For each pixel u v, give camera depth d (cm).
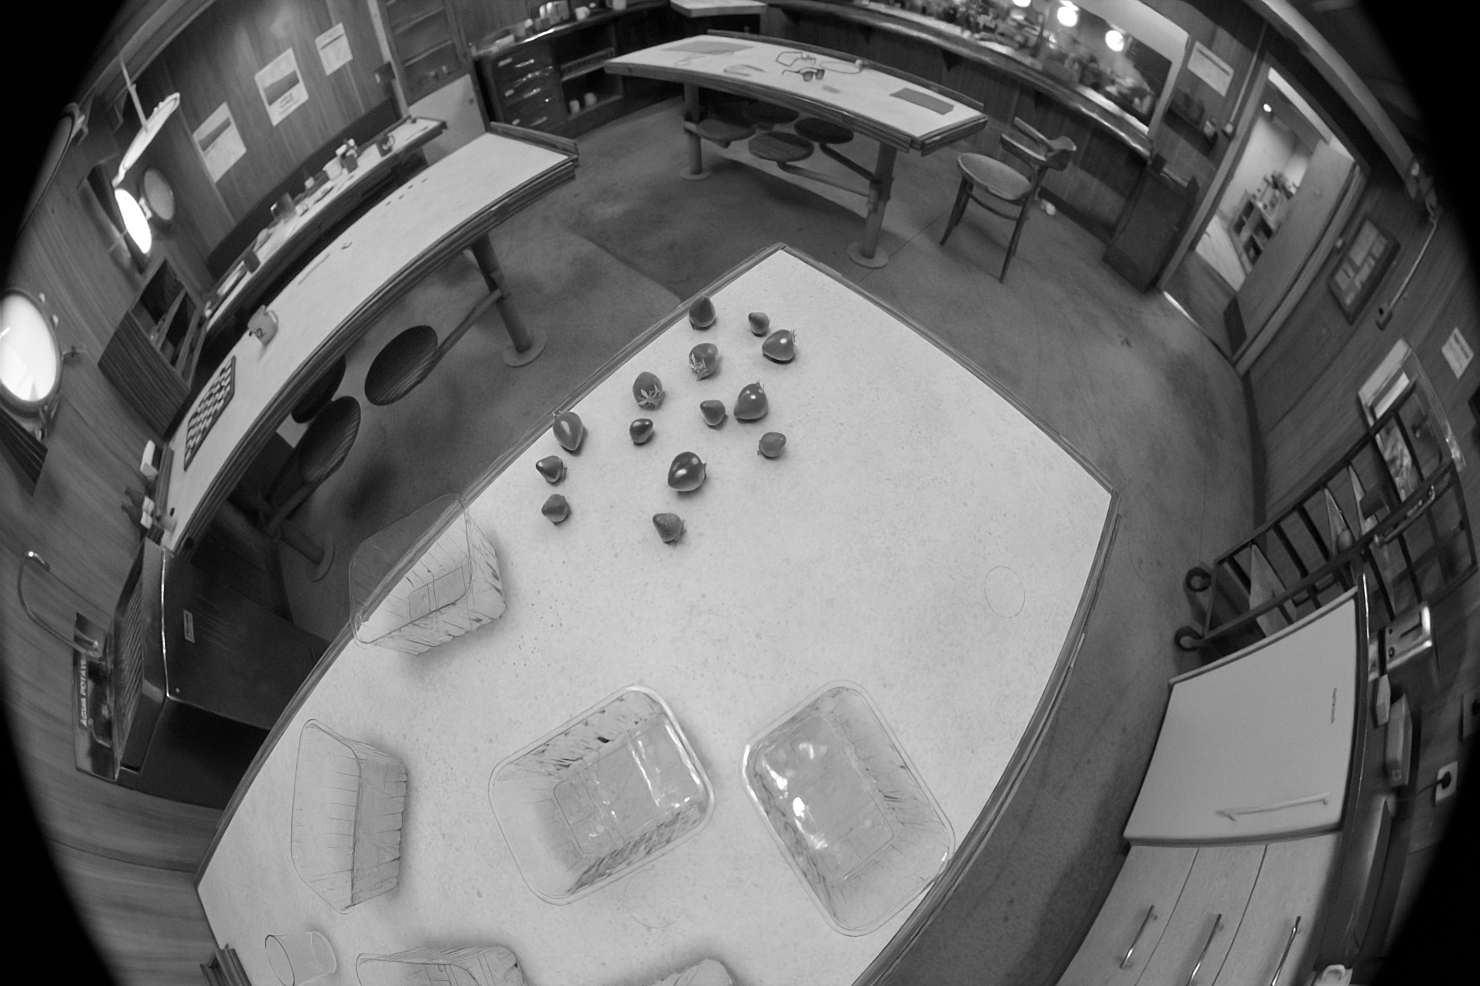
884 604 48.7
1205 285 239.6
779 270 74.3
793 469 56.3
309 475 92.6
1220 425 161.4
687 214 214.2
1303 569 69.2
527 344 167.3
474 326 180.1
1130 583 124.2
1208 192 140.5
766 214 213.6
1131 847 76.1
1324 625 40.6
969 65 218.0
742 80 134.9
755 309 69.5
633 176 239.4
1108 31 440.2
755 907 34.8
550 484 55.5
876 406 60.9
